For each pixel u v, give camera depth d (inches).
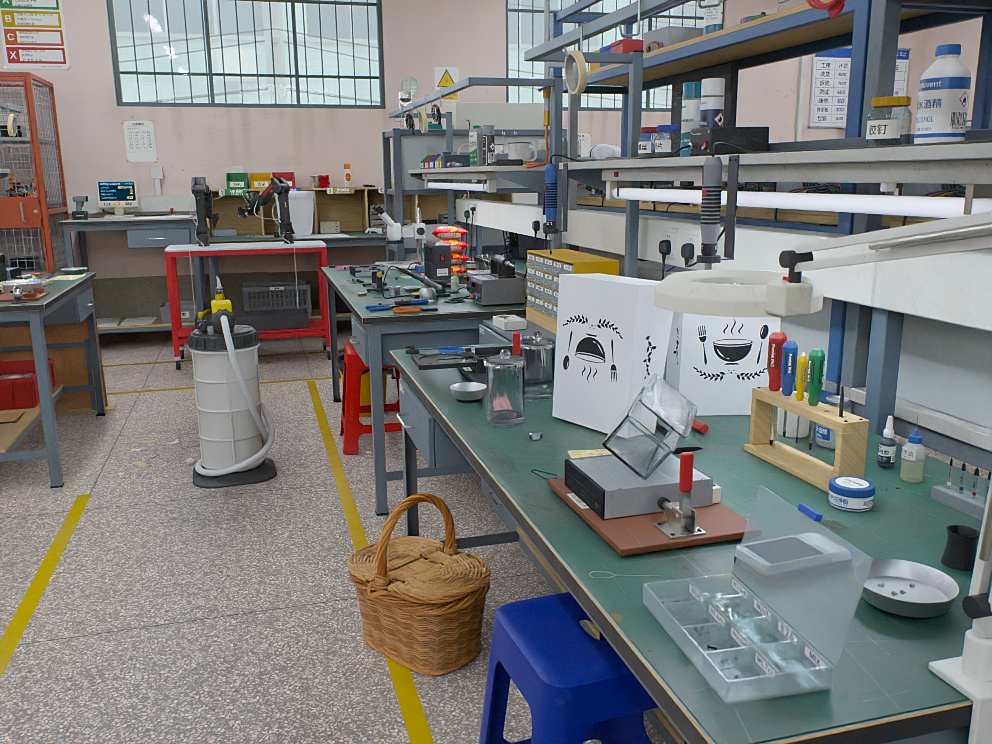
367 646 90.17
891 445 55.26
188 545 115.41
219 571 107.69
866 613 37.36
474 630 86.32
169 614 97.21
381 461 123.20
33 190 221.03
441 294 135.60
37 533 119.84
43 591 102.90
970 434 60.06
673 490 47.19
